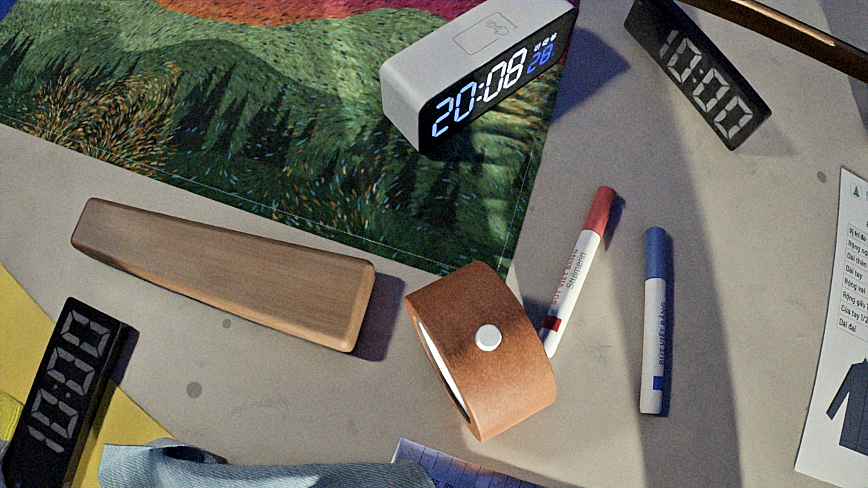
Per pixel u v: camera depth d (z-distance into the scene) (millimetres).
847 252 387
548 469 329
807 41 496
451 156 412
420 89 349
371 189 400
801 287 376
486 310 271
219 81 436
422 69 356
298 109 426
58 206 393
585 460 331
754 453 329
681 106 436
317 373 351
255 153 411
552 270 380
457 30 369
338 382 349
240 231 387
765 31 513
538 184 405
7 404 314
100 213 357
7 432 303
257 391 345
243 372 350
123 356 350
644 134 424
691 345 360
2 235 382
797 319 367
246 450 330
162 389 343
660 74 448
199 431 334
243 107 426
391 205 396
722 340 361
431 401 346
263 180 402
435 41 365
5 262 373
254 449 331
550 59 433
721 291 375
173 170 405
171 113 425
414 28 459
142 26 463
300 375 350
